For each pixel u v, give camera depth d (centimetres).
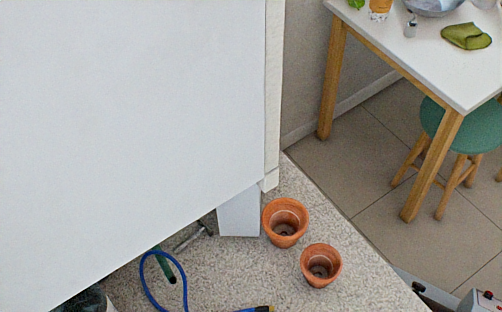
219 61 33.4
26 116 27.1
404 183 220.9
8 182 29.4
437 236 206.2
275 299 100.9
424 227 208.7
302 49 191.7
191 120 35.8
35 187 31.0
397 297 100.6
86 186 33.8
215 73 33.9
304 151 231.8
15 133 27.4
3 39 23.4
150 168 36.7
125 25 27.0
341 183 221.6
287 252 106.6
